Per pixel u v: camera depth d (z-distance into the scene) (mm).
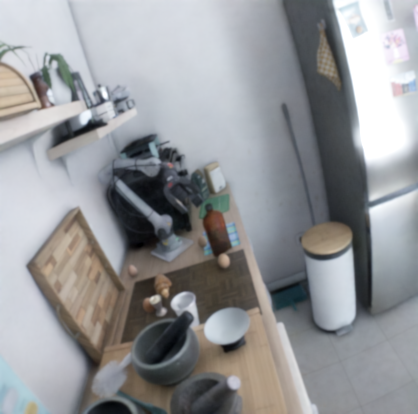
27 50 1036
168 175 1271
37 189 942
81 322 918
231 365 715
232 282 1104
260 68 1813
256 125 1936
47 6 1289
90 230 1166
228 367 712
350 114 1347
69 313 830
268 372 658
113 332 1028
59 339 814
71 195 1181
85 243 1148
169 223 1435
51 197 1021
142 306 1142
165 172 1296
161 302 1130
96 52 1737
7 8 907
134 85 1822
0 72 513
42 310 785
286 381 670
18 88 539
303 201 2125
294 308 2023
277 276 2329
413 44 1145
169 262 1383
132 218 1534
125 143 1944
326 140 1785
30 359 658
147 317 1073
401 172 1365
